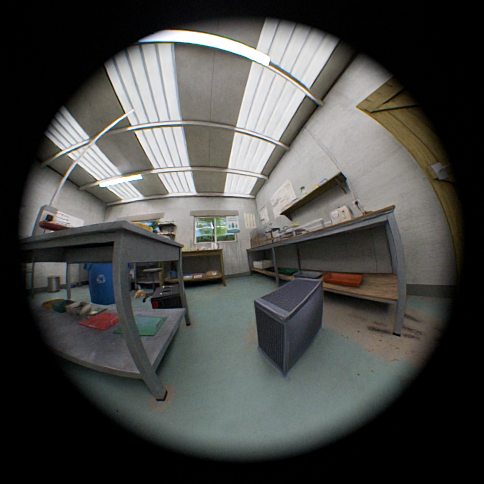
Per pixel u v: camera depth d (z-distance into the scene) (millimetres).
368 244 571
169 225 2248
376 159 324
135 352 116
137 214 2033
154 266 1914
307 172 1222
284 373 201
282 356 233
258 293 1339
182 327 600
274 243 1416
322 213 1127
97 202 1225
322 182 886
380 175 346
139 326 316
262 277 2247
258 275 2514
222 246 2687
